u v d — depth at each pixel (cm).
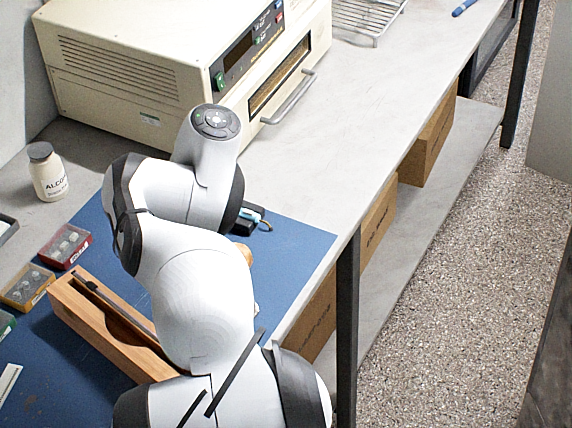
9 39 173.3
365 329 244.0
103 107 181.7
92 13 173.0
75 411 142.2
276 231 166.9
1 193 178.0
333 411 228.5
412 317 263.4
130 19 170.9
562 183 298.6
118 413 87.1
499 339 256.5
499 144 313.4
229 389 86.6
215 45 163.7
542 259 276.3
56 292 150.2
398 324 261.9
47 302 157.9
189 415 85.2
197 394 86.4
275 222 168.5
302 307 155.7
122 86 174.2
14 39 174.6
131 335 151.2
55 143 187.7
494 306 264.7
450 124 295.8
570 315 183.2
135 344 149.9
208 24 168.5
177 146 123.4
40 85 185.9
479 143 293.5
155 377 137.5
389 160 179.1
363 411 242.4
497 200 294.6
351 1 219.0
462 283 271.3
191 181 117.9
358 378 249.8
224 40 164.7
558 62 271.0
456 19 211.5
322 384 89.4
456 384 246.9
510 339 256.3
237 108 172.1
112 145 186.4
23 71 179.9
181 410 85.7
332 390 231.2
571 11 257.5
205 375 88.5
